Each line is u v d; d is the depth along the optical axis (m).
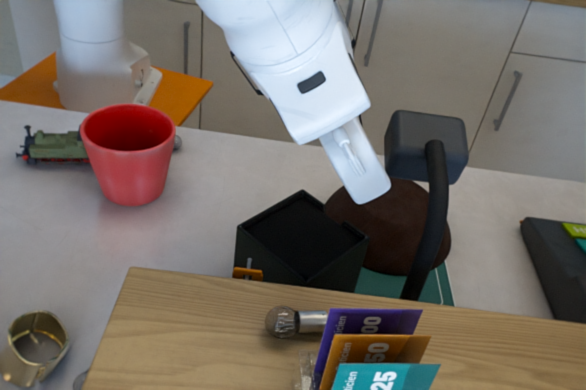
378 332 0.330
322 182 0.820
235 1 0.362
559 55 1.862
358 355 0.312
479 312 0.449
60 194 0.724
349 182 0.469
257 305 0.422
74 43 0.996
